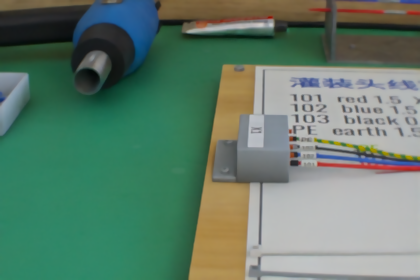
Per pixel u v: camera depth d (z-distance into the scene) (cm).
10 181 61.5
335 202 54.3
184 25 95.8
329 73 77.9
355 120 67.3
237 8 100.3
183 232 54.6
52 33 85.9
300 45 92.2
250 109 69.7
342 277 45.9
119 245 53.1
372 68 79.4
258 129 59.3
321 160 60.3
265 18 94.2
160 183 61.2
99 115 73.5
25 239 53.7
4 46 86.1
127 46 76.2
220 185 56.8
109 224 55.6
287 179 56.9
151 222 55.8
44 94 78.5
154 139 68.6
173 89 79.4
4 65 86.9
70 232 54.6
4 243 53.2
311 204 54.1
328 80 76.1
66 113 74.0
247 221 52.2
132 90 79.3
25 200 58.7
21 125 71.5
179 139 68.5
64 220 56.1
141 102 76.3
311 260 47.8
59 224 55.5
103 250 52.5
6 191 60.0
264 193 55.6
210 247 49.3
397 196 55.0
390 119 67.4
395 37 94.6
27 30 85.4
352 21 100.0
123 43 75.8
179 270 50.3
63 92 79.0
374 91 73.5
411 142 63.1
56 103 76.3
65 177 62.1
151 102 76.3
